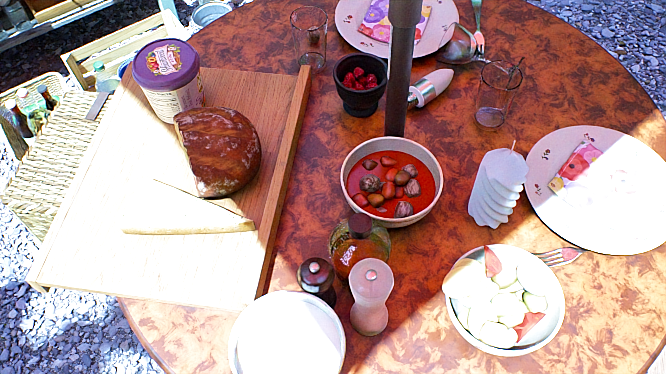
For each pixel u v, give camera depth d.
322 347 0.761
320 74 1.125
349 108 1.057
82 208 0.948
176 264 0.887
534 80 1.103
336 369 0.744
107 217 0.937
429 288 0.873
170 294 0.860
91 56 2.202
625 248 0.875
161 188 0.930
